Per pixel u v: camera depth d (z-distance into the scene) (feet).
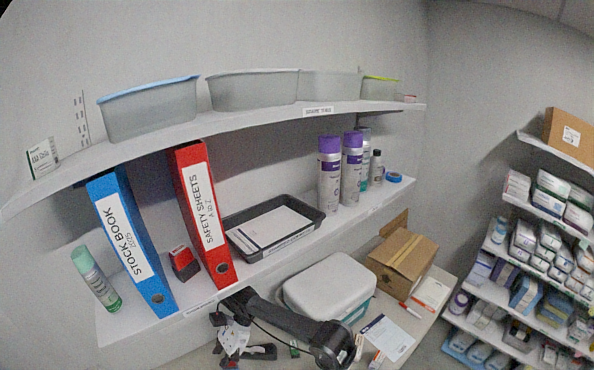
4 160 0.472
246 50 1.609
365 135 2.310
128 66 1.051
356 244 4.224
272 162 2.288
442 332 5.114
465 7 2.453
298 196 2.620
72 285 1.174
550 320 2.129
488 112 3.239
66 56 0.637
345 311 2.374
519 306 2.705
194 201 1.107
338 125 2.713
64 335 1.086
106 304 1.052
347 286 2.535
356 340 2.524
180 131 0.904
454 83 3.551
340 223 2.135
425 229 5.418
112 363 1.577
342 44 2.225
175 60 1.277
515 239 2.671
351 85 2.588
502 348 2.993
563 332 1.816
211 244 1.272
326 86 2.345
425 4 2.987
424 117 4.390
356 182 2.269
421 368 4.293
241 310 1.778
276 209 2.313
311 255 3.367
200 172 1.072
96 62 0.853
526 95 2.430
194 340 2.406
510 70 2.475
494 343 3.182
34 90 0.535
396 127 3.682
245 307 1.737
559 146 1.715
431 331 5.224
